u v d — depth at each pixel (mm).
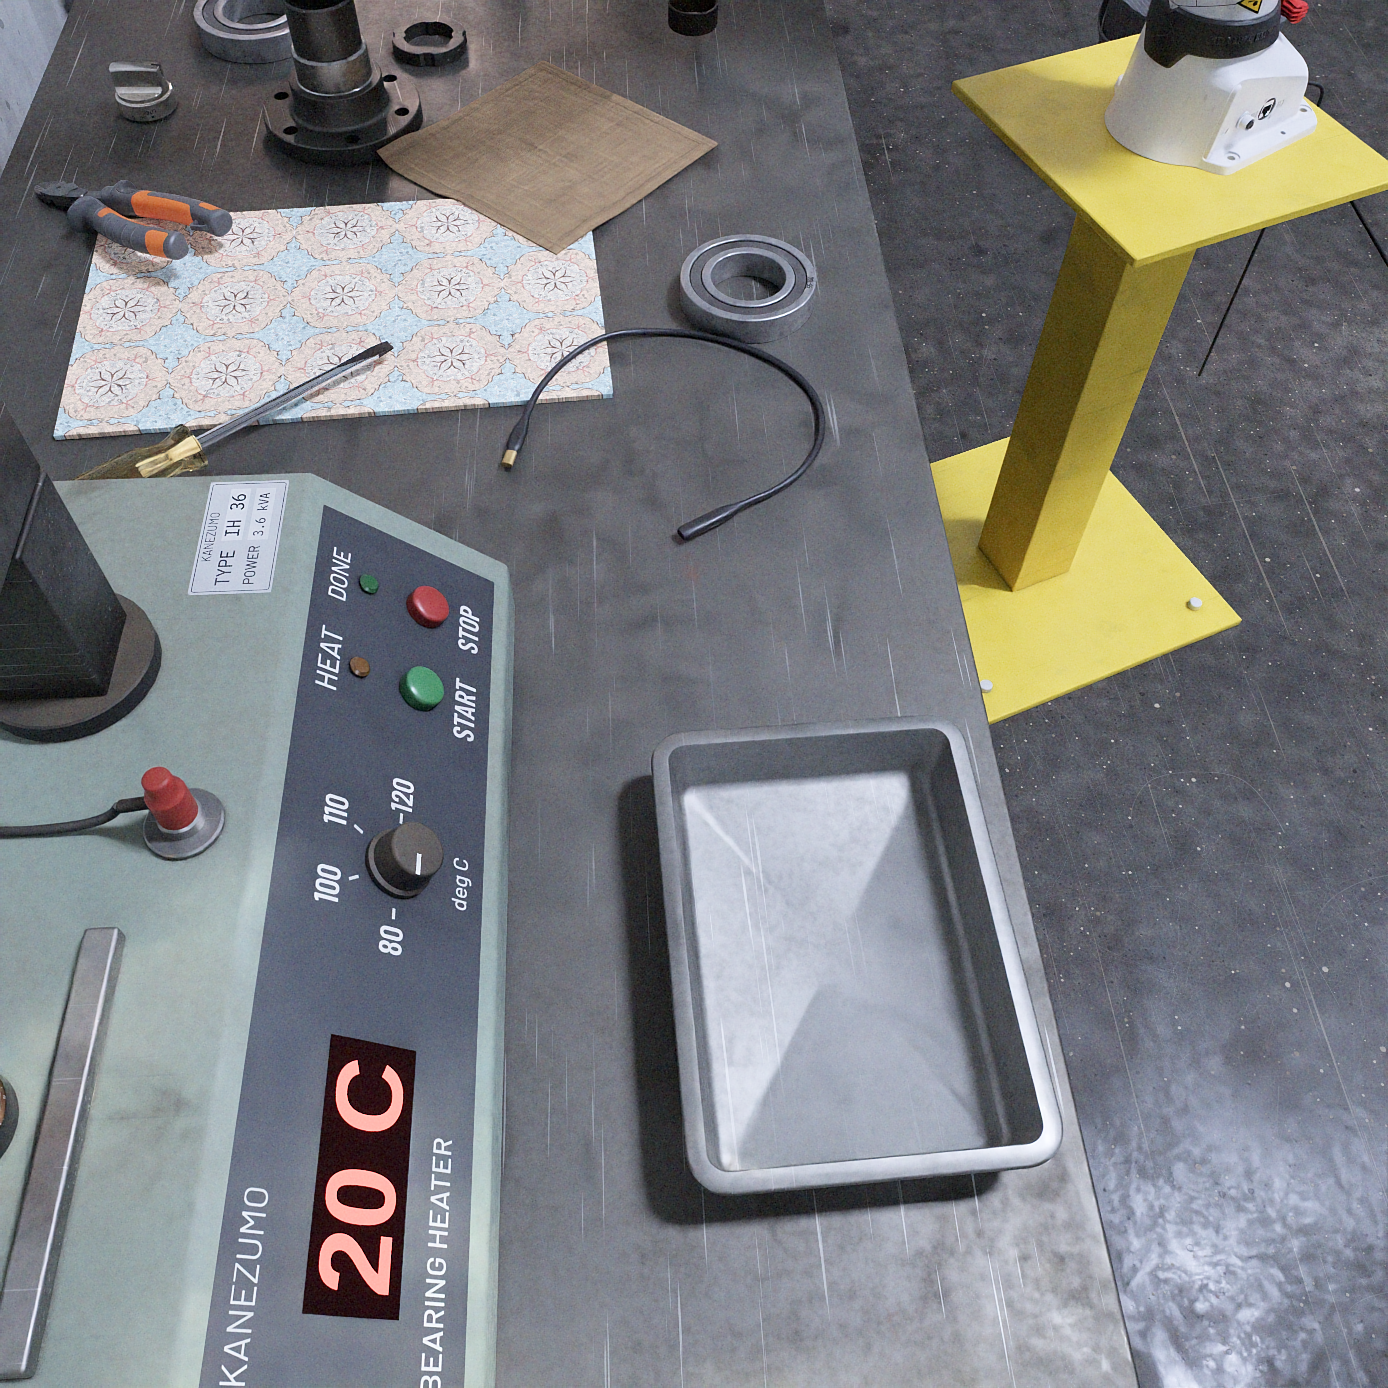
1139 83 1298
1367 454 2085
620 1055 628
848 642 774
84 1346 434
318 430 871
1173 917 1613
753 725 739
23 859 538
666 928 624
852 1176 558
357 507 678
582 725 738
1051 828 1683
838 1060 624
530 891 678
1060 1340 559
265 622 611
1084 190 1289
